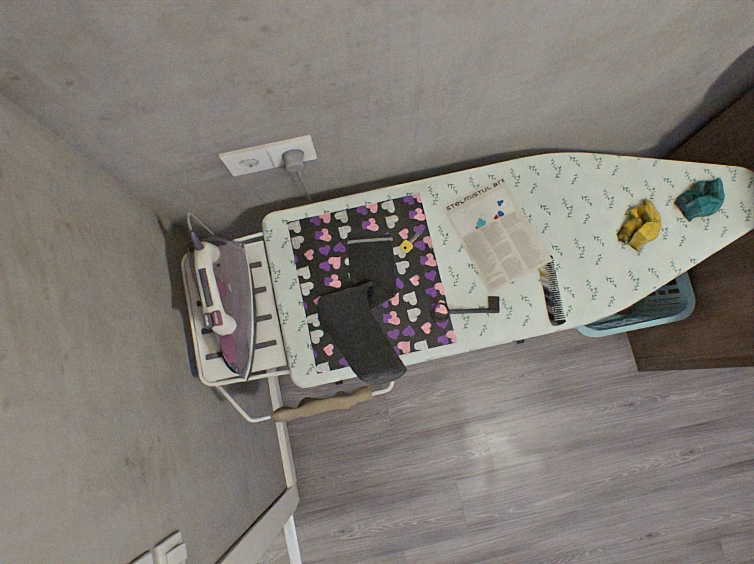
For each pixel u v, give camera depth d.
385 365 1.046
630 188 1.106
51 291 0.682
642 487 1.837
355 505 1.841
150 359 0.931
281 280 1.084
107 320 0.810
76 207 0.791
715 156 1.278
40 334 0.641
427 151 1.124
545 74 0.916
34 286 0.649
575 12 0.762
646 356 1.822
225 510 1.137
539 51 0.841
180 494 0.932
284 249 1.094
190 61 0.685
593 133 1.229
